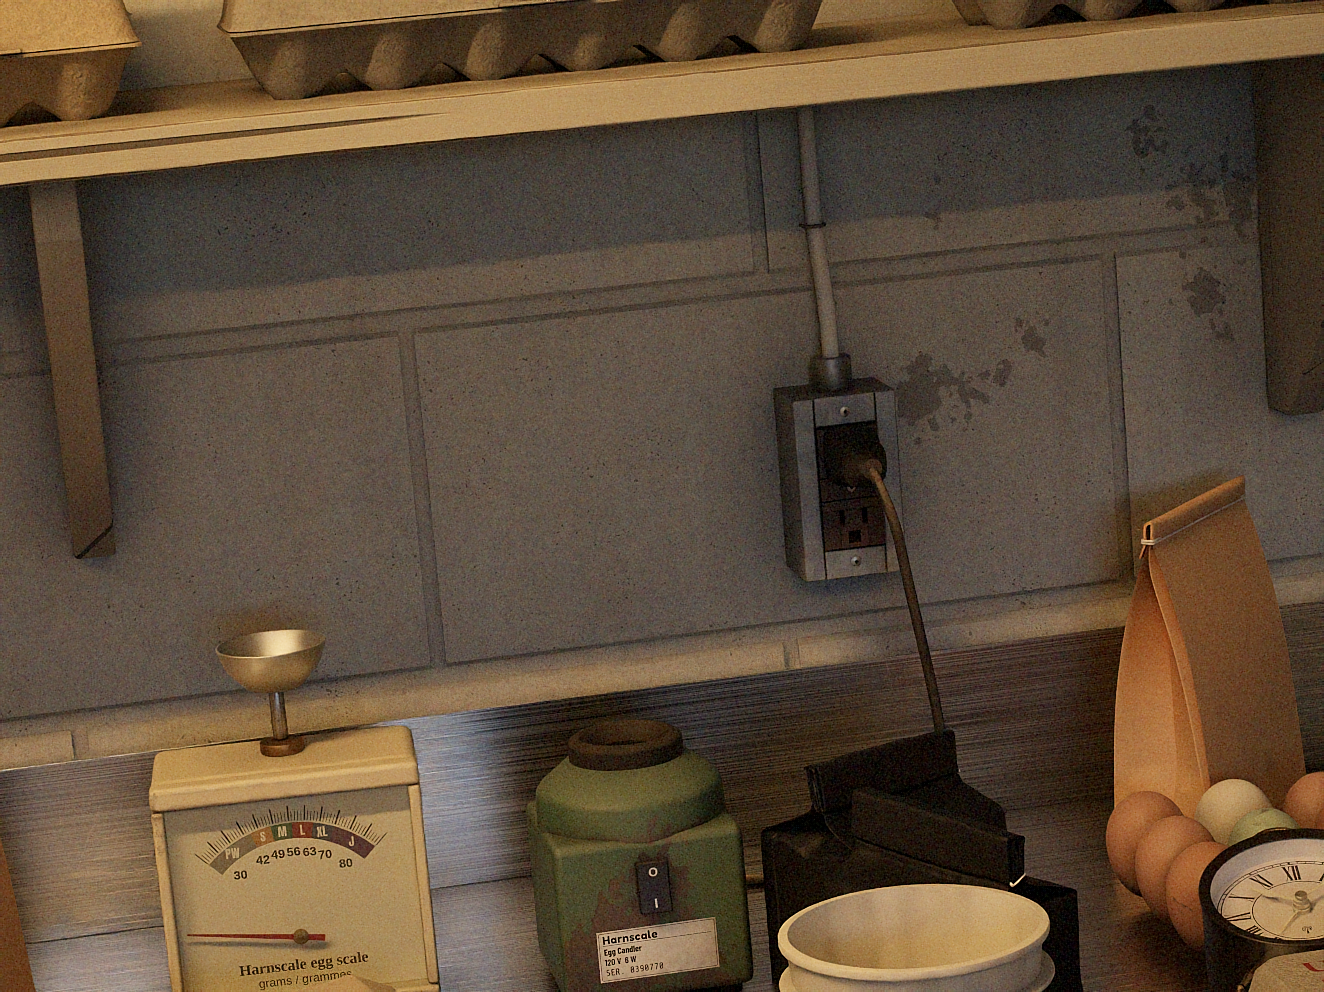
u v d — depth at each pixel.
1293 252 1.897
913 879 1.589
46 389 1.841
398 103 1.586
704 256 1.894
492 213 1.868
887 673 1.952
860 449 1.834
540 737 1.920
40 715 1.873
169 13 1.817
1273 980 1.464
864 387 1.889
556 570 1.910
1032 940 1.418
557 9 1.647
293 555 1.881
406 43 1.636
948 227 1.916
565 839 1.694
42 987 1.812
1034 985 1.425
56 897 1.886
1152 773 1.854
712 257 1.895
